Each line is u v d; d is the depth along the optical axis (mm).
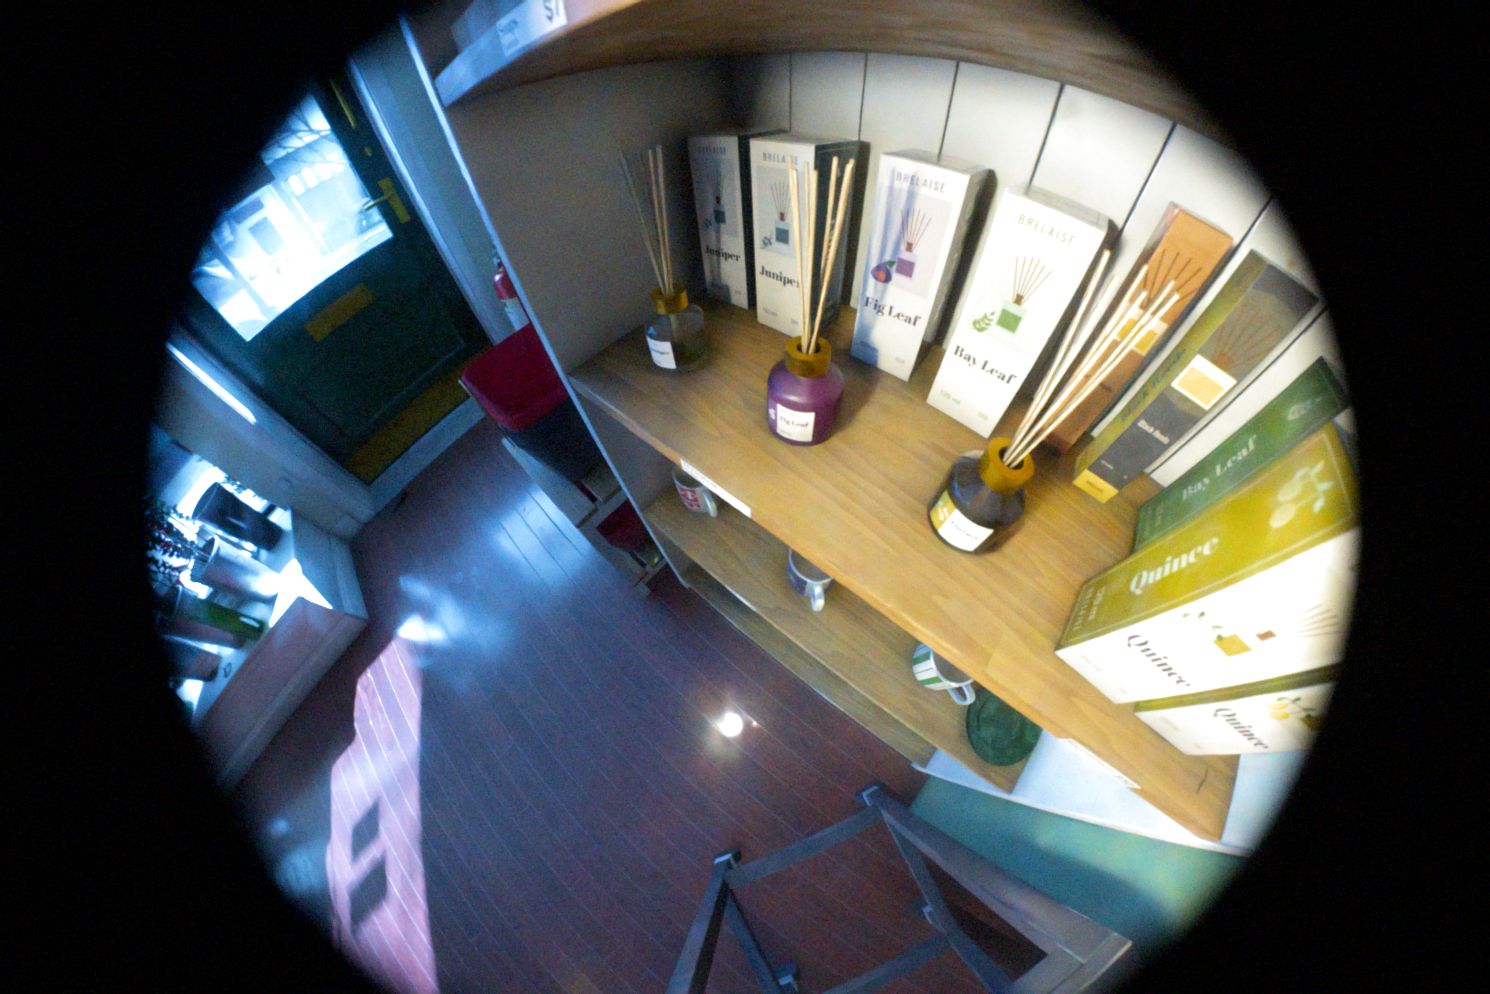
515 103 189
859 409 358
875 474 318
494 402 667
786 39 161
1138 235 188
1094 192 191
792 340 283
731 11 87
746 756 866
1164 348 227
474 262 1138
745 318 448
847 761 845
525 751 862
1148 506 269
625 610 1082
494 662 995
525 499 1306
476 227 1067
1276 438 131
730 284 441
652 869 711
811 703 930
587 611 1082
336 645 948
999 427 343
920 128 243
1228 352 141
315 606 845
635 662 1002
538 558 1178
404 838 685
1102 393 246
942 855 350
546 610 1084
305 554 924
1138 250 195
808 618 591
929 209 231
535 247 291
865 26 109
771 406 316
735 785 827
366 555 1203
